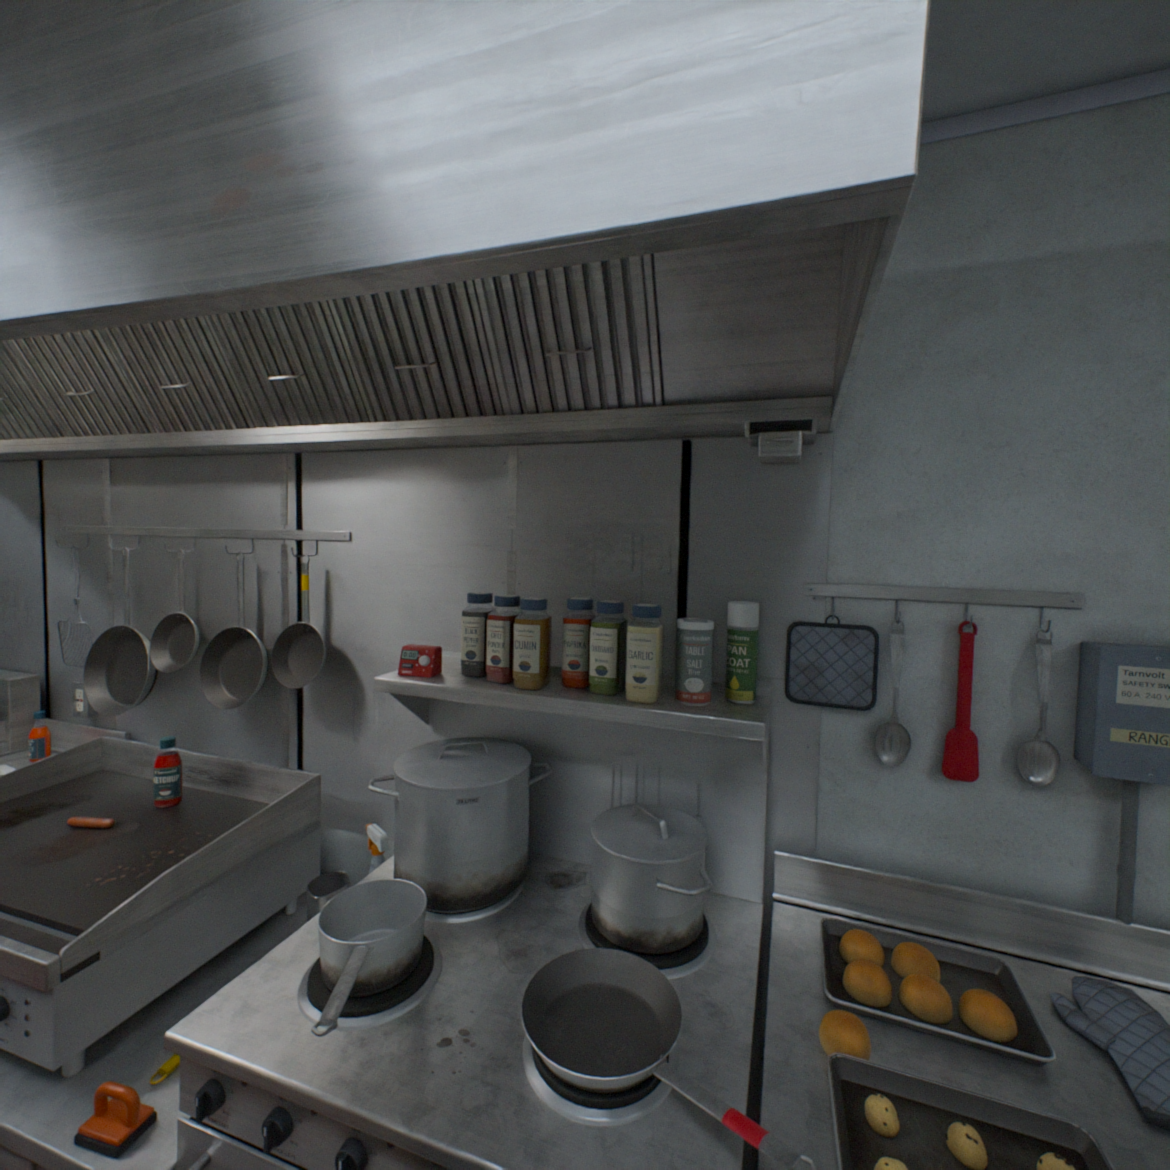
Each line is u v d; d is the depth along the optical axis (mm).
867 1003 1065
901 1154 818
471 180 537
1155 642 1163
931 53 1079
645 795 1434
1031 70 1118
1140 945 1162
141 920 1273
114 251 693
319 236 596
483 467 1633
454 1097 880
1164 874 1178
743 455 1398
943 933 1269
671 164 477
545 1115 856
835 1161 807
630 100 486
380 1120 848
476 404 1462
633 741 1438
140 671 2079
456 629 1687
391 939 1037
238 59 618
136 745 1962
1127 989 1111
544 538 1581
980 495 1246
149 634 2108
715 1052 964
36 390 1928
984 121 1212
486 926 1255
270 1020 1013
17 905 1298
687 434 1403
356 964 961
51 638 2284
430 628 1716
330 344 1509
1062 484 1199
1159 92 1124
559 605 1576
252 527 1926
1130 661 1105
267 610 1921
